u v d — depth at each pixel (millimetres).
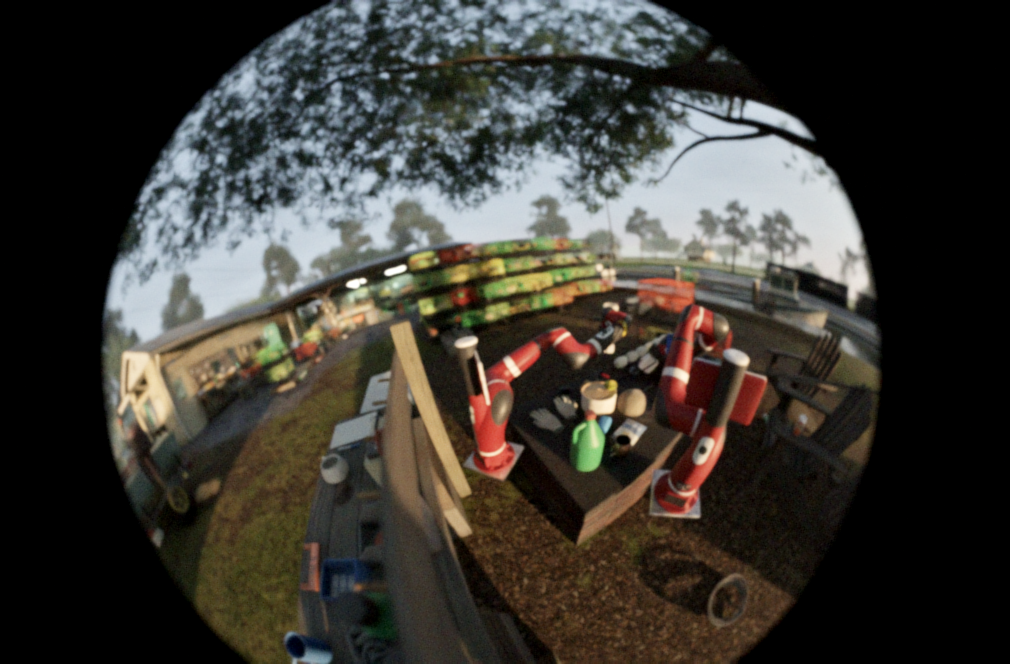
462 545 998
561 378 2566
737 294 4348
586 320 4500
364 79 1541
